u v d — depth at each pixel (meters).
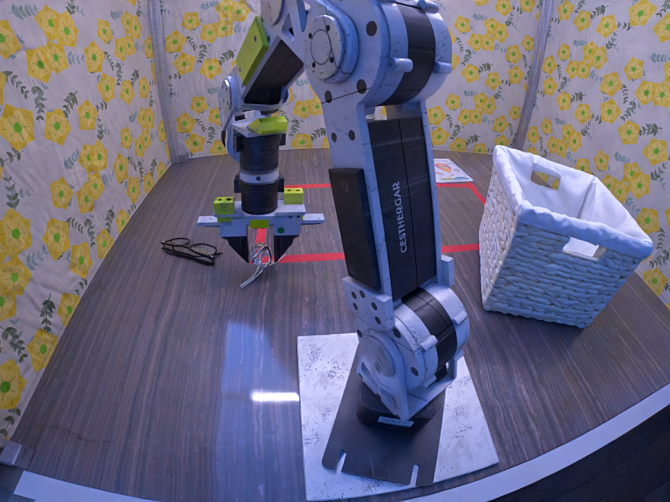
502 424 0.305
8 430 0.214
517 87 0.876
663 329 0.385
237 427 0.308
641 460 0.687
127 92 0.580
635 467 0.673
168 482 0.234
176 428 0.292
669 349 0.346
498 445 0.283
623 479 0.652
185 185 0.783
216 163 0.895
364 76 0.147
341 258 0.562
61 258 0.388
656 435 0.747
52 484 0.193
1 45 0.214
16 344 0.263
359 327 0.262
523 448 0.273
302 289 0.500
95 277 0.484
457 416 0.313
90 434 0.254
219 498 0.232
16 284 0.279
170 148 0.877
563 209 0.520
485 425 0.299
